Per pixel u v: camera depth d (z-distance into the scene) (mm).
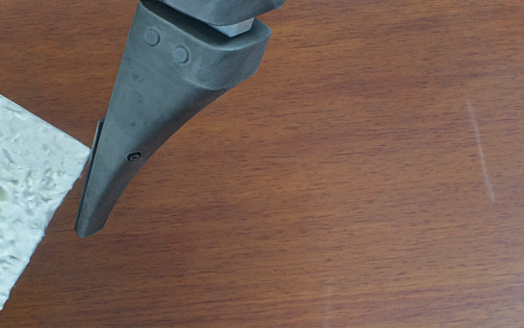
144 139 338
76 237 682
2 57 745
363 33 738
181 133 711
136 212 687
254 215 682
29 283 669
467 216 674
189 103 325
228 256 671
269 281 662
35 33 752
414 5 746
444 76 720
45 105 726
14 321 658
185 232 679
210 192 691
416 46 731
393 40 734
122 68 331
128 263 672
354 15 745
